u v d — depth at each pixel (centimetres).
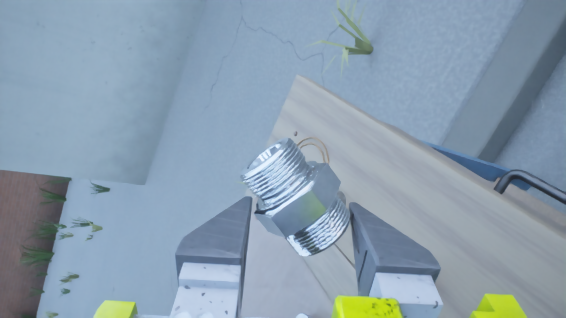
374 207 38.7
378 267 14.4
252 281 54.3
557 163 93.2
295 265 47.2
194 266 14.1
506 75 96.3
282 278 48.7
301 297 45.3
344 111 44.7
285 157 17.1
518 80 93.7
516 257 27.3
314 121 48.9
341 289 40.5
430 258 14.9
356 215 18.6
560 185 91.9
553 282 25.2
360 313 12.2
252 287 54.0
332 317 13.0
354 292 39.0
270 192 17.2
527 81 93.0
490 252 28.8
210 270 14.0
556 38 90.0
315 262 44.5
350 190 41.8
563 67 95.4
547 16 90.5
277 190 17.2
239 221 16.9
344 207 18.8
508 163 102.6
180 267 14.4
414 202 35.0
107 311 13.7
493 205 29.2
